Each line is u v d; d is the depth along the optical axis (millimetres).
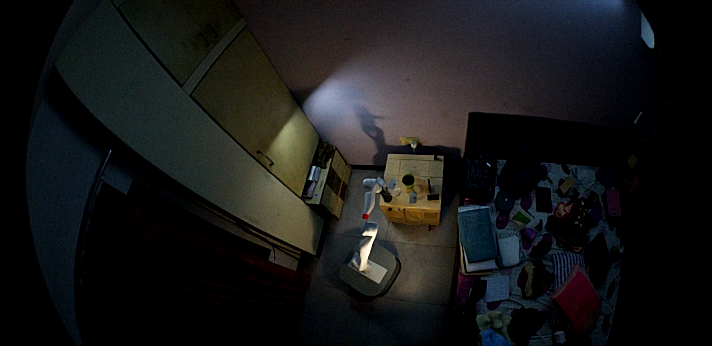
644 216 1308
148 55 774
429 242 2372
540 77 1230
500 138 1808
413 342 1908
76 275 404
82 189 588
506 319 1376
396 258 2336
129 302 698
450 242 2303
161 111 925
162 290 948
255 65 1552
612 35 614
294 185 2152
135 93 757
